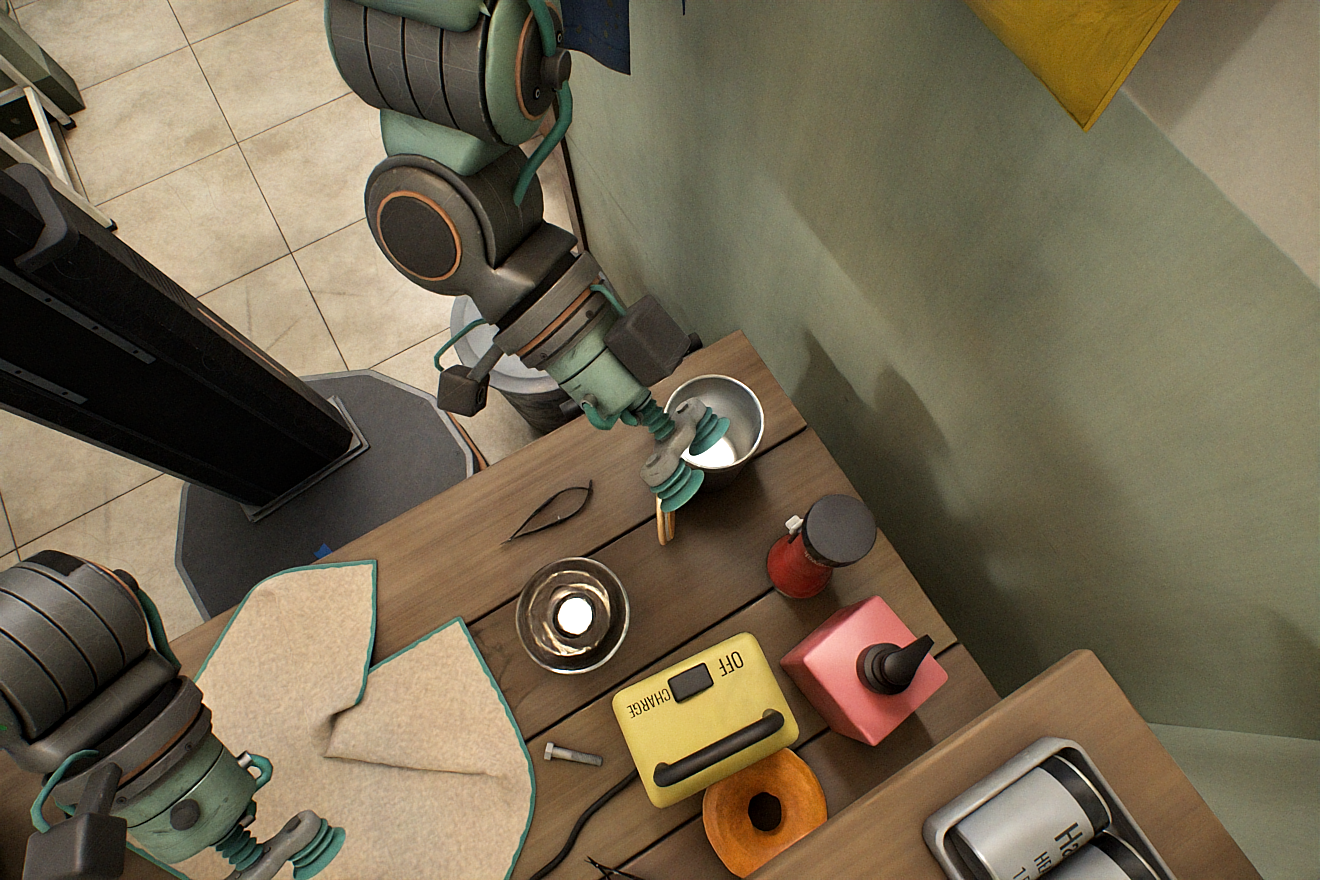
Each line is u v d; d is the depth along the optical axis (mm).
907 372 609
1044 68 282
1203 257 320
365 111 1870
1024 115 368
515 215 335
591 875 573
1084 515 492
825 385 784
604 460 682
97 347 790
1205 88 284
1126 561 477
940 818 311
